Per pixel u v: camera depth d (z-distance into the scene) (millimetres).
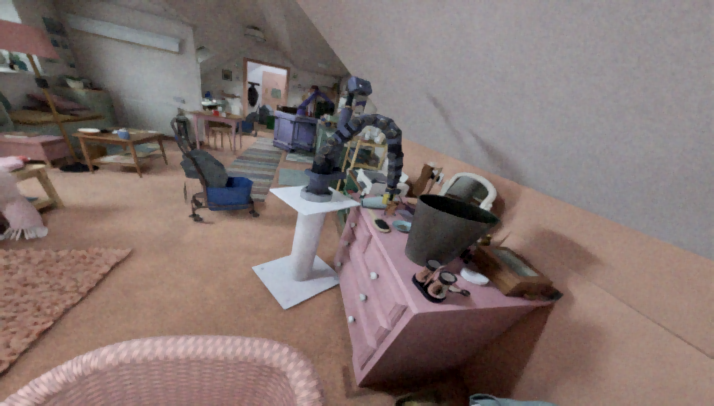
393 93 1364
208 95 5593
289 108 4692
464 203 843
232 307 1250
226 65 5520
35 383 420
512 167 907
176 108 3743
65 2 2906
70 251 1399
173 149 3621
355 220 1296
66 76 2999
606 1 329
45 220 1609
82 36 3116
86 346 958
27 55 1838
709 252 502
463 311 681
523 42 475
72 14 2938
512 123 701
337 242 2031
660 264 581
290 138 4675
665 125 387
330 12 1184
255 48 5426
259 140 5457
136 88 3564
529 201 917
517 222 953
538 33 437
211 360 517
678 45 306
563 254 784
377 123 862
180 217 1943
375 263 946
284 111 4652
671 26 298
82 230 1584
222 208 1976
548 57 457
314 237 1299
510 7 442
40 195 1867
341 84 5914
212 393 559
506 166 940
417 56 841
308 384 498
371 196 1425
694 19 279
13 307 1021
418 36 744
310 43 3008
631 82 379
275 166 3771
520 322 889
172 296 1245
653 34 316
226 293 1326
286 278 1506
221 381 545
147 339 511
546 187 822
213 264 1516
